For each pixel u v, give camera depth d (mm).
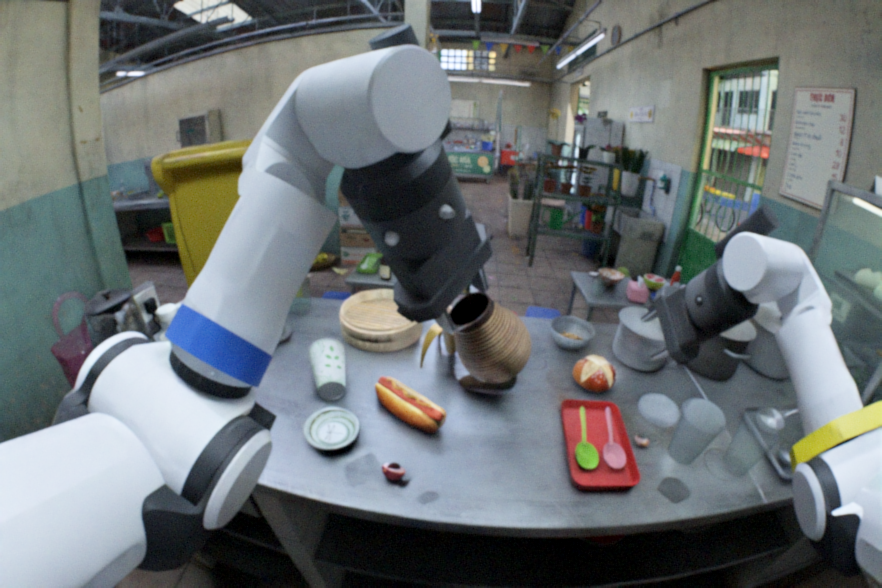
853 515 112
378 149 217
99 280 1562
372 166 234
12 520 55
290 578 870
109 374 159
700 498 430
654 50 3158
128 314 556
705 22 2077
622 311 812
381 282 1999
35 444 91
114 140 3382
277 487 472
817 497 152
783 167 1550
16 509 60
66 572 66
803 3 948
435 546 721
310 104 211
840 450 161
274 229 194
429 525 453
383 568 663
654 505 437
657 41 3043
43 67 867
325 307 985
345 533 738
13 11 551
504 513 454
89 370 155
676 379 716
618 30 4013
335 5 6886
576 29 6248
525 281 3312
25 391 1031
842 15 697
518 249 4136
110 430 136
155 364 182
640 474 496
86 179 1330
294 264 209
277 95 3035
